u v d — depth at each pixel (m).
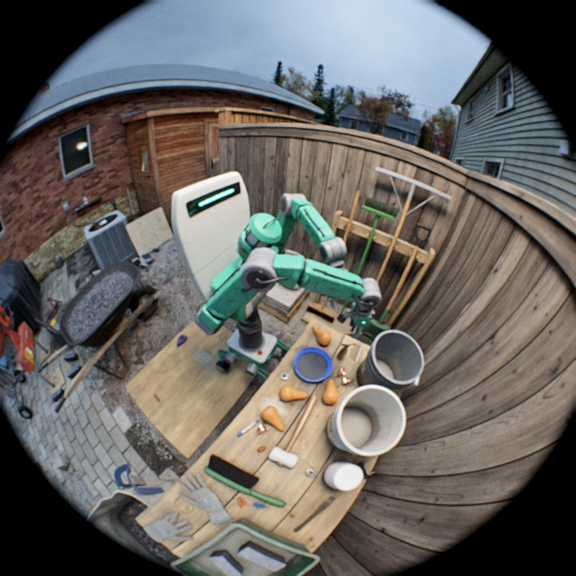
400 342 0.771
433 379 0.626
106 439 0.754
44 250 1.791
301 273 0.522
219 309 0.647
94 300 1.078
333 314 1.975
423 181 1.090
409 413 0.643
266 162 1.708
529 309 0.228
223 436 0.584
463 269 0.762
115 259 2.364
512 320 0.294
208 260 0.790
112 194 3.032
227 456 0.521
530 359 0.169
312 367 0.858
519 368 0.197
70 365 1.087
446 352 0.634
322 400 0.743
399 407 0.511
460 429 0.291
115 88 1.353
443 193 0.979
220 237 0.820
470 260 0.703
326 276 0.525
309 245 2.016
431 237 1.276
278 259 0.539
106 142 2.204
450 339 0.653
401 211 1.224
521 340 0.228
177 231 0.613
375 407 0.627
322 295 2.356
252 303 0.887
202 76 3.016
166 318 1.875
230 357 1.310
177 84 2.456
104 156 2.362
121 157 2.762
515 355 0.231
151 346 1.592
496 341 0.339
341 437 0.444
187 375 1.453
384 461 0.529
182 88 2.827
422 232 1.304
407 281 1.605
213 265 0.828
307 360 0.886
